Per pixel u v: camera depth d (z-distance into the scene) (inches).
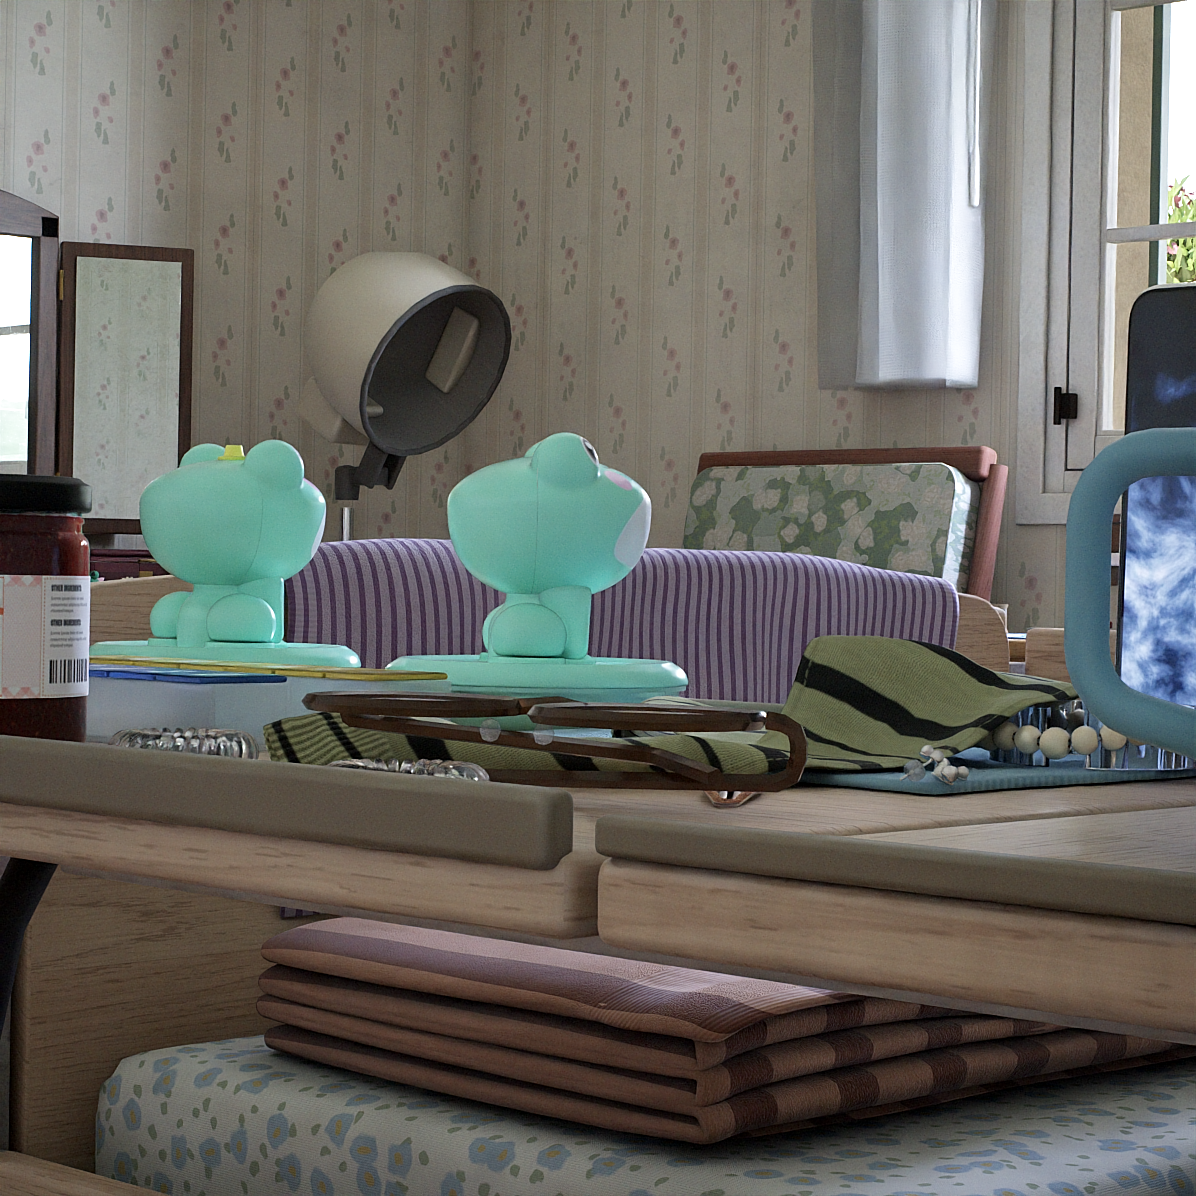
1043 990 18.18
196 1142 59.36
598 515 37.33
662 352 196.83
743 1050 51.51
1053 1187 49.68
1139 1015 17.68
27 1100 61.87
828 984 28.86
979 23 172.45
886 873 19.00
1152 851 22.21
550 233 204.84
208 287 193.34
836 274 174.98
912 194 174.25
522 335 206.84
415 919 33.35
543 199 205.38
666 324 196.58
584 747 27.91
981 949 18.53
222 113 193.90
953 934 18.69
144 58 189.02
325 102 200.58
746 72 191.45
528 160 206.53
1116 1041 58.95
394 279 180.85
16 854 26.55
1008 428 175.77
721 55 193.09
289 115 198.21
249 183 195.74
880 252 172.30
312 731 27.95
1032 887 18.15
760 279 190.43
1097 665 22.71
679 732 32.05
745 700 78.20
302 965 59.06
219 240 193.94
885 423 182.71
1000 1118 55.61
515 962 55.91
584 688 36.58
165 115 190.38
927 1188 49.04
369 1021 57.60
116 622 63.34
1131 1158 51.96
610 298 200.47
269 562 41.55
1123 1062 60.19
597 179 201.47
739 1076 51.14
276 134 197.40
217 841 24.31
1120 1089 59.05
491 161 209.33
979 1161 51.03
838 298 174.95
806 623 80.21
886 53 173.46
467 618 70.24
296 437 199.28
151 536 41.72
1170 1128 54.68
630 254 199.10
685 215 195.37
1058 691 30.85
